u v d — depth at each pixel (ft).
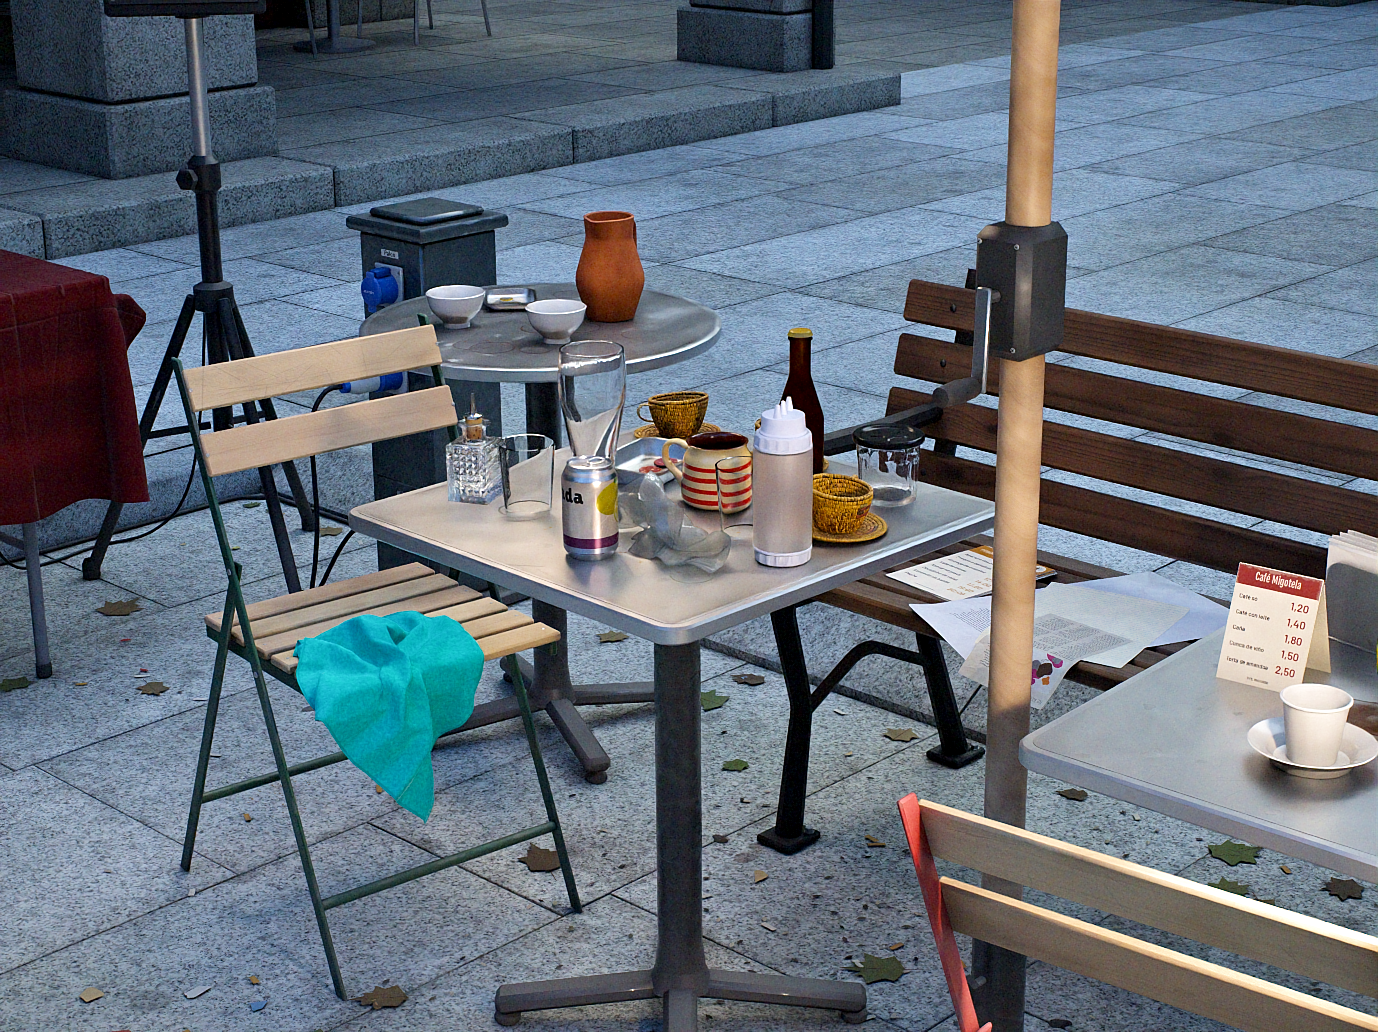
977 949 8.838
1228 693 7.635
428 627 10.725
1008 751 8.543
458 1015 10.336
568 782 12.627
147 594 15.468
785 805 11.829
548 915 11.206
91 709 13.638
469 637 10.538
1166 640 10.579
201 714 13.557
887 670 13.673
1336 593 8.031
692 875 9.971
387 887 10.665
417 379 14.473
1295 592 7.629
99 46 25.539
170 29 26.002
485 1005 10.415
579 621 14.930
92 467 13.775
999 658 8.443
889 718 13.410
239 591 10.448
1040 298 7.935
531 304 12.183
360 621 10.410
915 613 10.904
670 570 8.809
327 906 10.478
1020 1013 8.908
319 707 10.010
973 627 10.710
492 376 11.666
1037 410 8.145
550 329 12.023
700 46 34.505
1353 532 8.085
